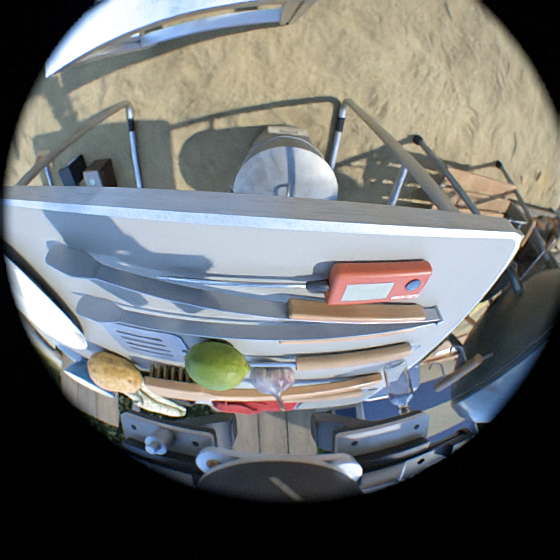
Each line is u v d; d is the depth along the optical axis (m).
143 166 0.847
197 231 0.163
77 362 0.347
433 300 0.236
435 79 0.700
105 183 0.785
